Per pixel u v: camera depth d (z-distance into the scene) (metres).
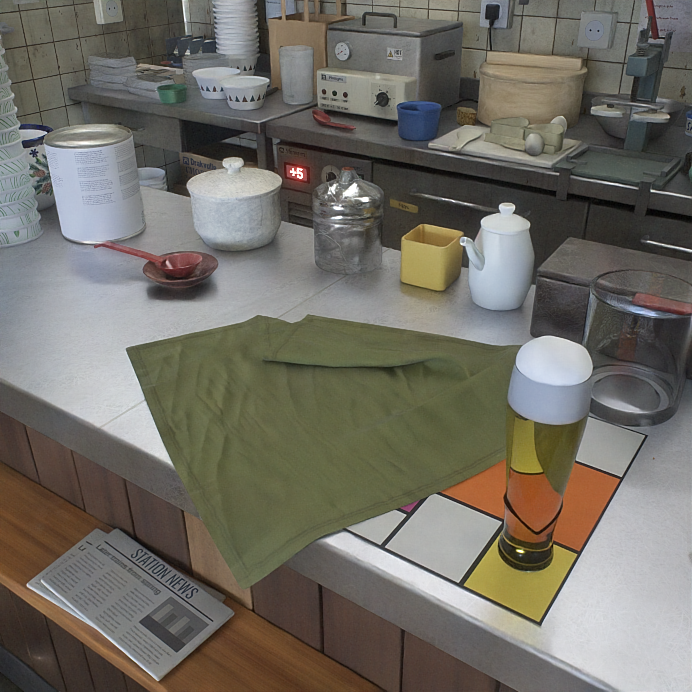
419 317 0.736
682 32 1.909
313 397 0.613
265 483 0.522
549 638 0.412
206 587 0.849
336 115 2.125
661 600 0.434
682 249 1.557
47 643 1.265
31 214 0.906
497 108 1.957
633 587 0.443
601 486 0.519
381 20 2.143
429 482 0.522
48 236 0.925
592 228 1.687
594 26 1.992
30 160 0.951
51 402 0.613
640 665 0.397
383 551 0.469
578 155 1.713
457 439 0.563
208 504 0.505
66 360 0.670
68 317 0.741
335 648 0.766
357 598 0.478
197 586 0.842
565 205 1.700
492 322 0.726
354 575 0.470
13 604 1.288
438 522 0.489
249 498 0.509
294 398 0.612
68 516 0.958
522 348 0.397
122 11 2.596
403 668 0.712
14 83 2.348
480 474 0.531
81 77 2.535
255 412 0.596
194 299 0.773
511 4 2.102
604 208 1.652
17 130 0.867
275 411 0.597
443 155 1.790
